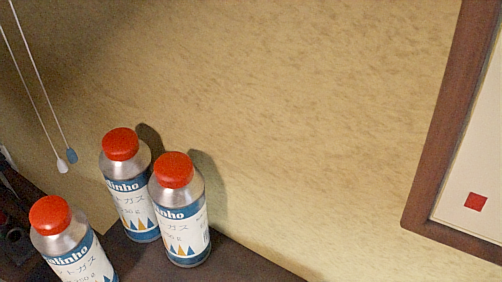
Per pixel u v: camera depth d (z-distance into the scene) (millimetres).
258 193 498
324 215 453
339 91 332
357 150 363
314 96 350
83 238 437
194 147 511
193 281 571
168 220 489
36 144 892
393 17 265
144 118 534
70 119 680
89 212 994
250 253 603
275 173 453
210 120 456
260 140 430
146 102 506
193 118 471
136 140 487
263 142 429
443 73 270
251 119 416
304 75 341
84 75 552
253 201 517
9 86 759
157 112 506
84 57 521
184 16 373
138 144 494
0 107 884
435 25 252
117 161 482
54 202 420
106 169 489
